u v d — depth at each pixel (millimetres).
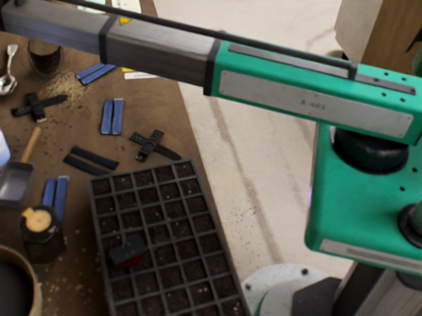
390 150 930
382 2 2229
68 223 957
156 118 1188
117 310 800
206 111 2379
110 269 852
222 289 846
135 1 1532
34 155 1068
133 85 1263
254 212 1988
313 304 1571
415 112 875
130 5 1513
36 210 865
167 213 948
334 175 938
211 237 920
